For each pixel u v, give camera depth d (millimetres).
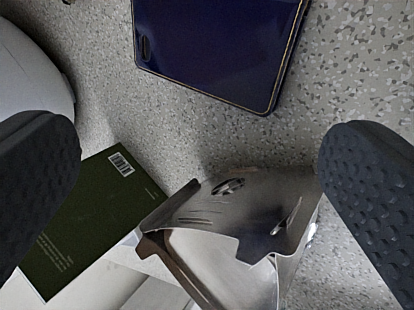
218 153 262
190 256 209
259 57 177
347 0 151
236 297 195
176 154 302
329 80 174
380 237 58
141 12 220
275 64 173
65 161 75
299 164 214
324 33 164
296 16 155
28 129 61
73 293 1888
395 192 54
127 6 247
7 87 284
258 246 143
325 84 176
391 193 54
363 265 221
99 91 337
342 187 72
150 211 330
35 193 62
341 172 73
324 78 175
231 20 178
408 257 51
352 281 235
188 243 202
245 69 187
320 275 254
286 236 146
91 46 305
